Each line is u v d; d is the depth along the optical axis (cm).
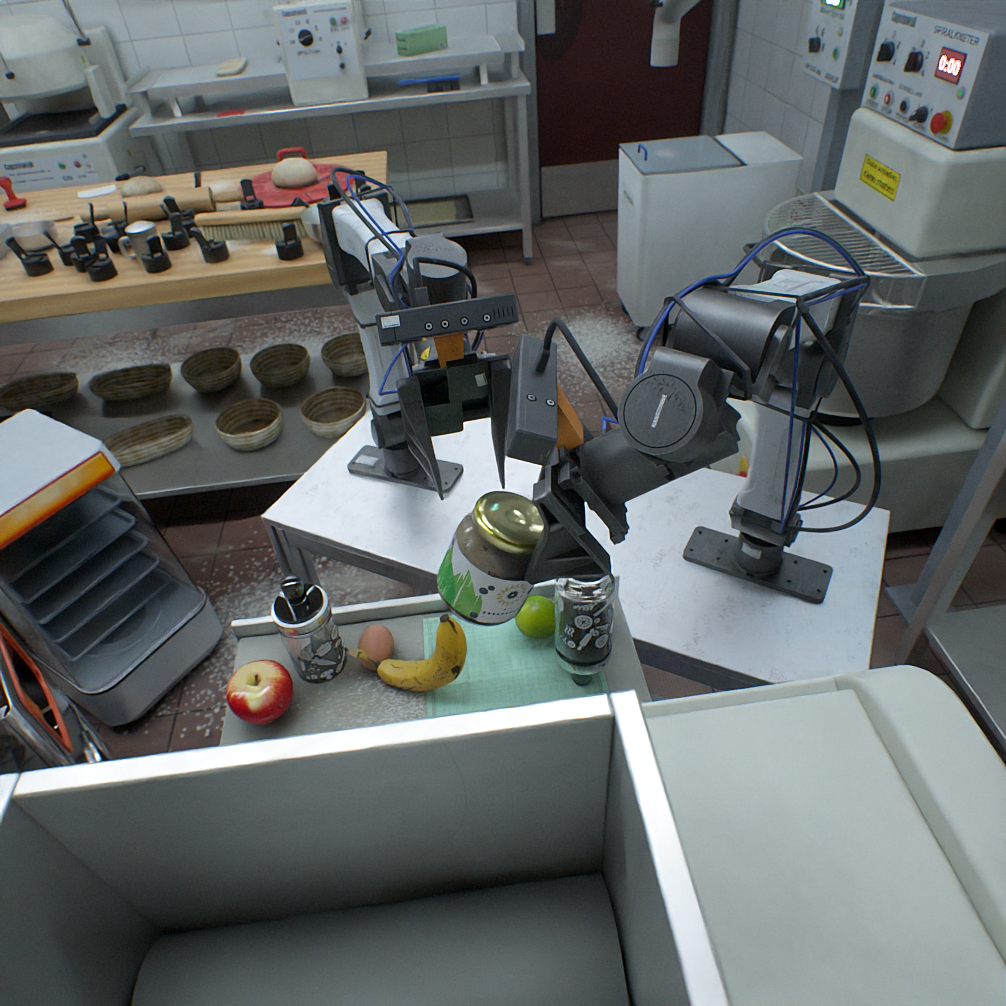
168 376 264.7
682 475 54.8
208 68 339.1
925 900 29.6
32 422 174.3
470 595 63.4
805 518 110.1
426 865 36.0
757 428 81.4
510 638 92.1
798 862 31.1
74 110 350.0
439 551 110.1
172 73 336.5
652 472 54.2
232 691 81.8
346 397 248.4
